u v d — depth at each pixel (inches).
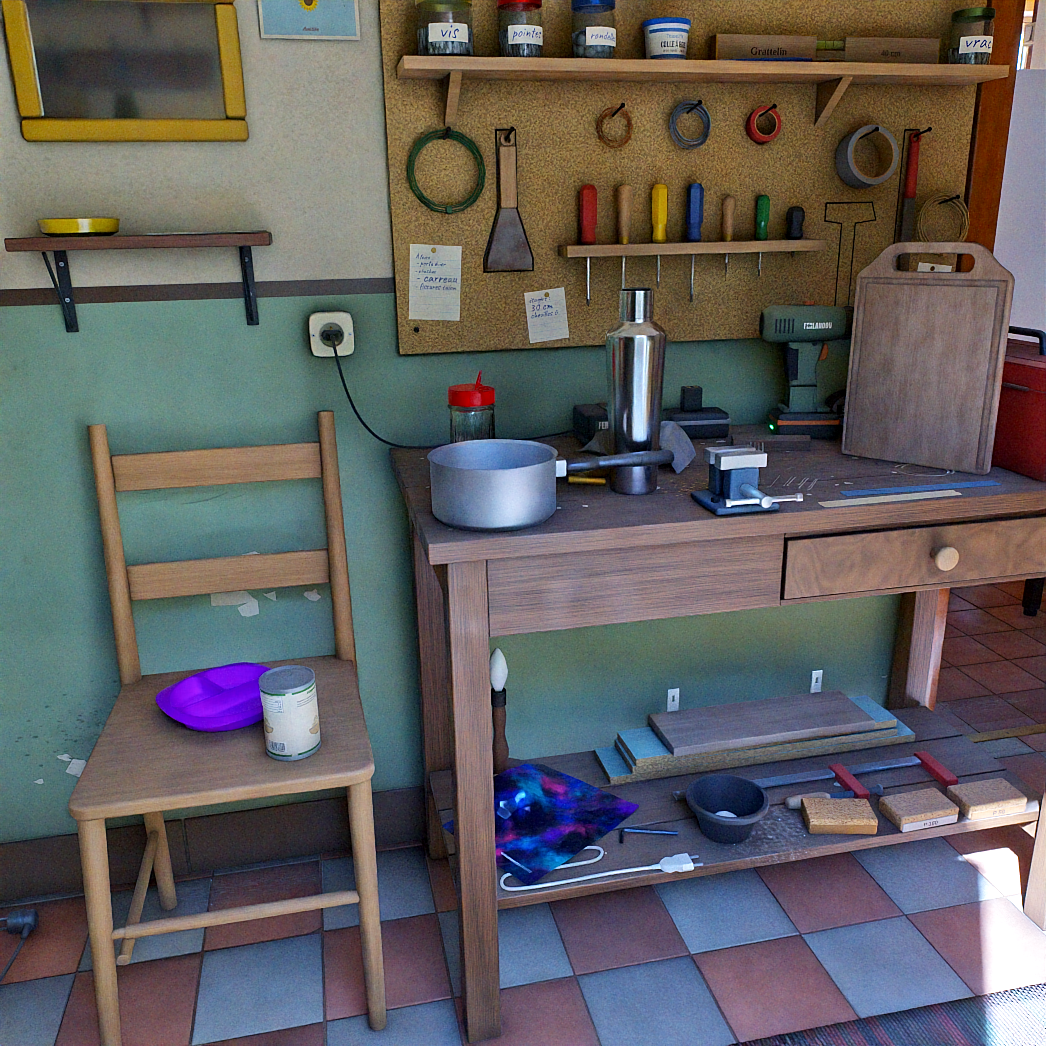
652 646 74.04
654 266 64.53
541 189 61.42
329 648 68.29
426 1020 57.43
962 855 71.33
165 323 59.49
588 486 54.28
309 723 51.78
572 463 49.03
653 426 51.21
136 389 60.27
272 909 52.93
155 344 59.73
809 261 66.82
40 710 65.07
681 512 49.09
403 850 73.08
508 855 59.53
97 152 55.94
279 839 71.62
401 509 66.38
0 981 60.58
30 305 57.55
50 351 58.54
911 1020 56.43
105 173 56.35
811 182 65.16
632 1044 55.47
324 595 67.03
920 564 52.47
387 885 69.24
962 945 62.48
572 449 63.16
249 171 57.99
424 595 65.27
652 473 52.18
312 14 55.99
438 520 48.56
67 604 63.34
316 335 60.15
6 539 61.27
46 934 65.07
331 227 59.95
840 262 67.34
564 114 60.36
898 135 65.50
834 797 64.48
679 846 60.41
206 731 54.72
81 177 56.15
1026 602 113.18
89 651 64.60
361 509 65.76
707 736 67.32
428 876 70.25
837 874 69.47
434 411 64.83
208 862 70.91
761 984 59.63
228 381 61.34
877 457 58.88
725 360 68.30
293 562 62.38
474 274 62.10
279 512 64.58
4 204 55.70
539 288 63.29
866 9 62.50
